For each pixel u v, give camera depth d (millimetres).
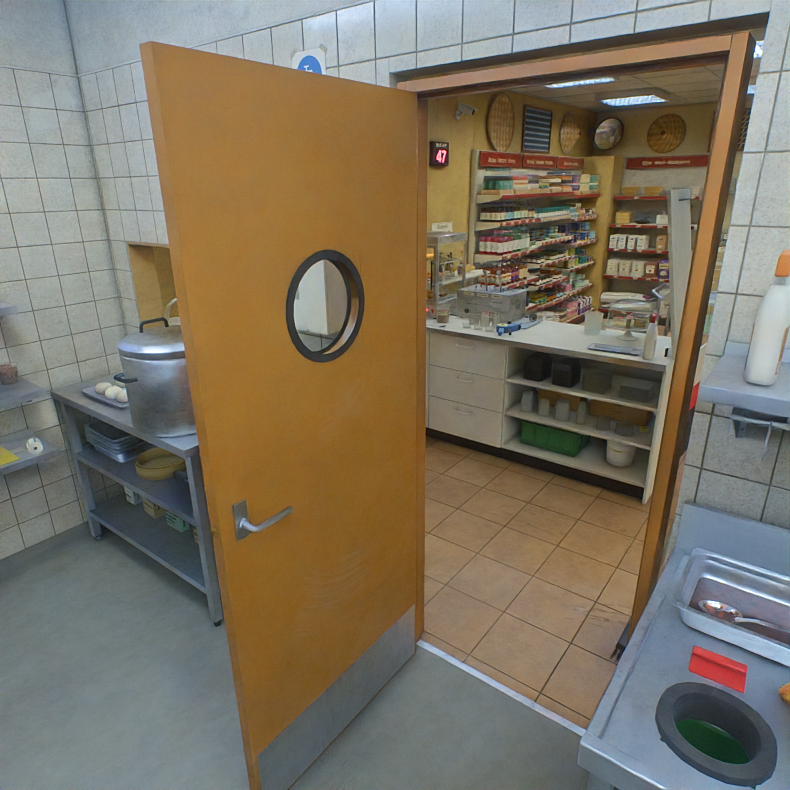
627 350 3297
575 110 7247
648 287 7995
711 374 1197
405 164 1657
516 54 1465
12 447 2687
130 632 2505
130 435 2831
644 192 7680
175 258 1164
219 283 1234
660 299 5081
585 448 3877
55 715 2115
